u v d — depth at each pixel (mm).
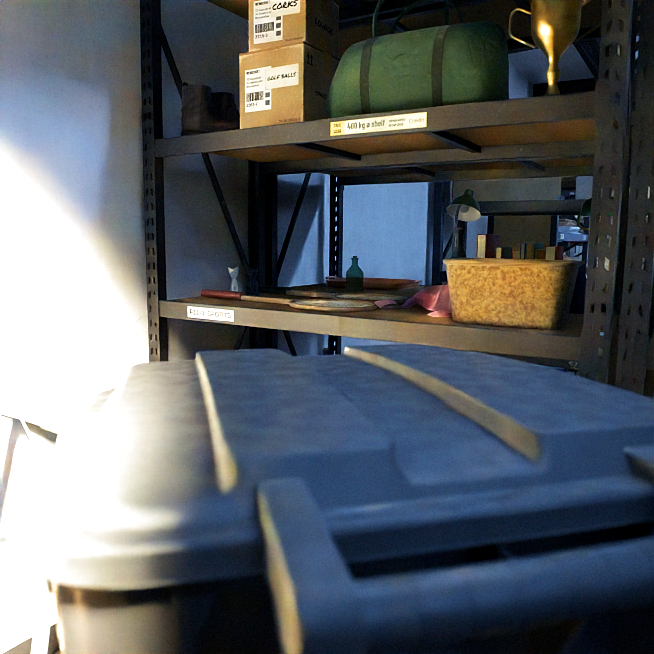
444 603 299
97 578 347
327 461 420
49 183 1796
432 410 586
